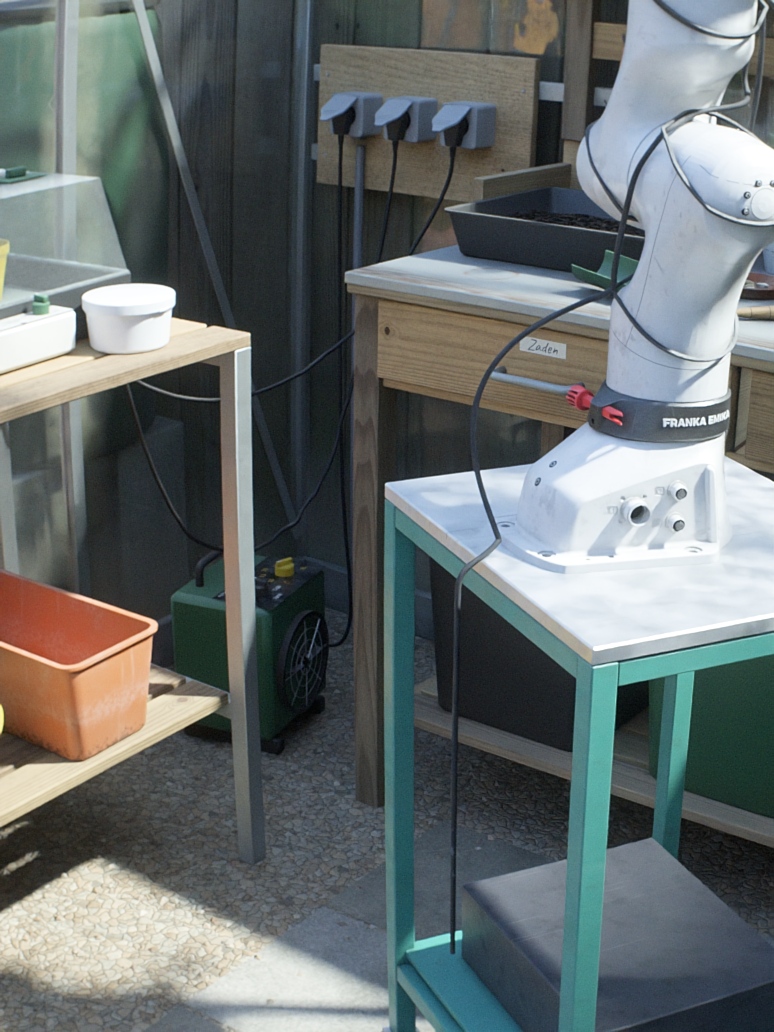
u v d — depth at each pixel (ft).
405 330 7.233
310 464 10.559
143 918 7.220
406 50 8.847
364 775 8.279
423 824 8.191
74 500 8.669
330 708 9.308
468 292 6.954
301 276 9.907
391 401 7.563
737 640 4.468
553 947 5.502
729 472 5.613
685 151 4.362
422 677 9.758
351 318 10.013
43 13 8.062
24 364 6.144
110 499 9.845
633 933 5.609
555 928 5.609
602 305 6.850
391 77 8.954
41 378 6.048
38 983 6.669
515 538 4.830
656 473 4.741
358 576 7.868
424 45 9.124
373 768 8.229
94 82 8.383
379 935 7.262
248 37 9.750
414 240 9.591
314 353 10.252
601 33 8.227
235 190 10.180
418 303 7.101
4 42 8.026
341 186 9.095
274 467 10.120
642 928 5.640
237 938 7.149
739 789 7.404
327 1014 6.687
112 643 7.047
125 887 7.441
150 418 9.745
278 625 8.509
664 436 4.731
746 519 5.187
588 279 6.972
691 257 4.459
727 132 4.379
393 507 5.279
